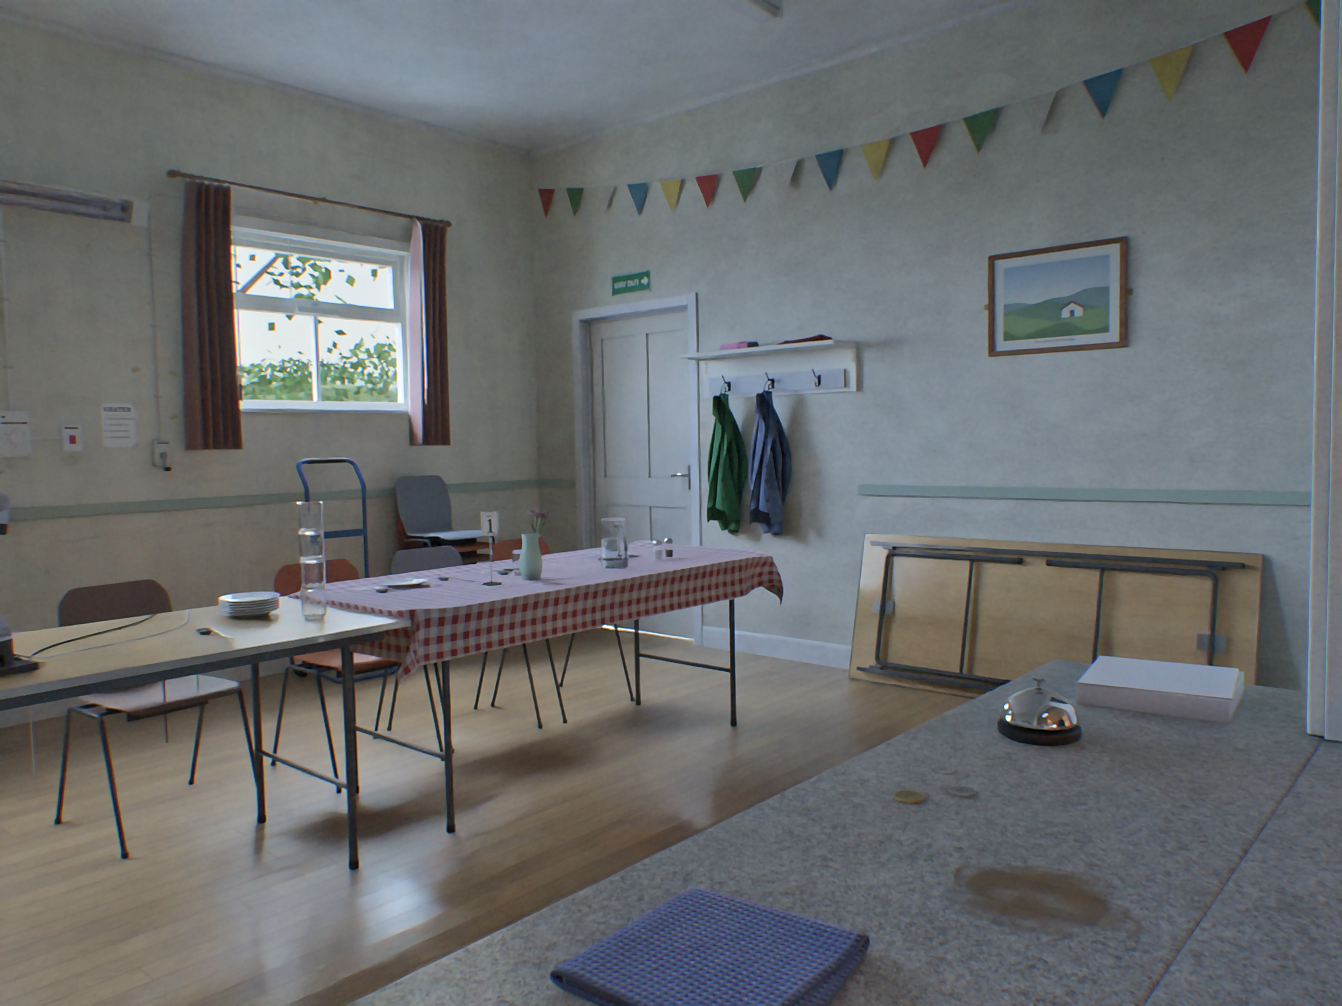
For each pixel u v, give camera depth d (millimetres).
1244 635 3937
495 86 5442
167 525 4977
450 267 6227
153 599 3532
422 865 2897
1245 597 3957
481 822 3218
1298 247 3820
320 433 5590
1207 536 4089
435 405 6030
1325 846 775
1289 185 3828
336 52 4931
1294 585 3894
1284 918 662
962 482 4783
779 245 5403
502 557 4692
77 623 3323
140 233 4847
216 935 2503
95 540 4730
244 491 5270
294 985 2263
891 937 647
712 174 5644
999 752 1021
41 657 2431
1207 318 4042
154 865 2934
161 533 4956
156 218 4901
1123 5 4184
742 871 751
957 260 4735
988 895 703
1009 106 4527
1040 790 909
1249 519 3984
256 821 3265
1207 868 740
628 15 4570
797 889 719
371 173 5792
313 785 3604
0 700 2165
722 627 5823
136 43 4774
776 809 875
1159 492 4184
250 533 5300
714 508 5643
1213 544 4075
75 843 3111
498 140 6408
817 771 3648
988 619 4627
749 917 660
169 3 4355
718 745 3982
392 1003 582
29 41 4473
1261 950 622
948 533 4846
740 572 4057
